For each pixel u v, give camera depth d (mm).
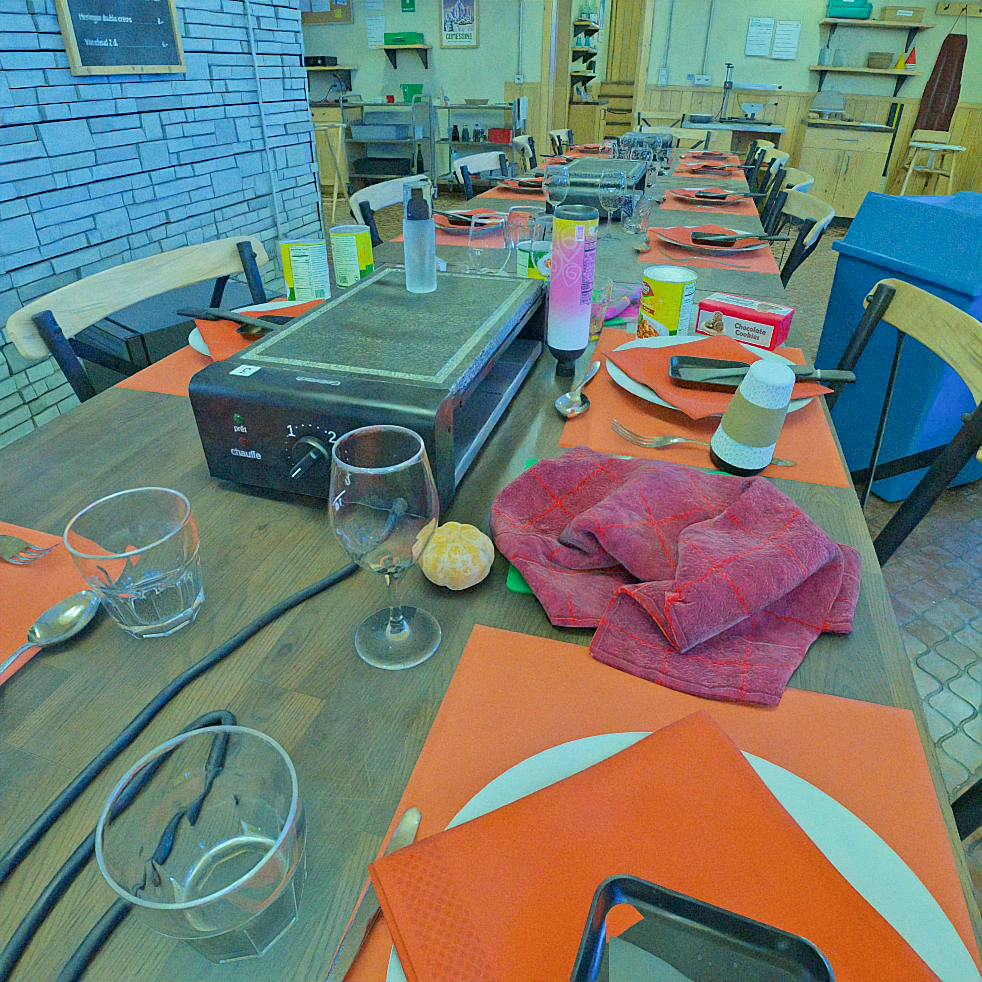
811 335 3258
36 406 2111
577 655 447
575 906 295
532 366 881
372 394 529
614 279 1257
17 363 2018
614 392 812
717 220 1805
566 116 7804
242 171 2921
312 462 535
